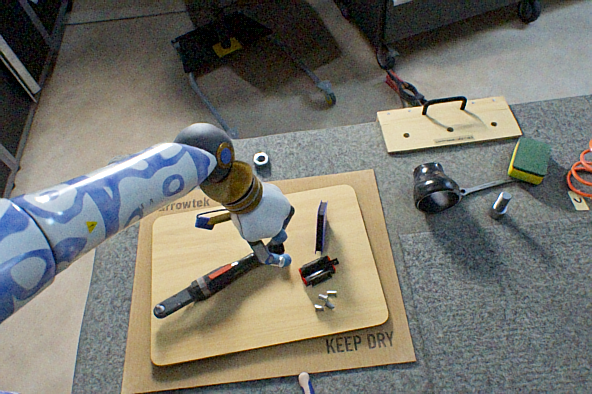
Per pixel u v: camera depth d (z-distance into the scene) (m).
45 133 2.185
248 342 0.776
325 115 2.132
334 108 2.152
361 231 0.876
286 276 0.836
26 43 2.179
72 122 2.213
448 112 1.034
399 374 0.748
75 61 2.458
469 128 1.005
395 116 1.038
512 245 0.852
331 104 2.137
